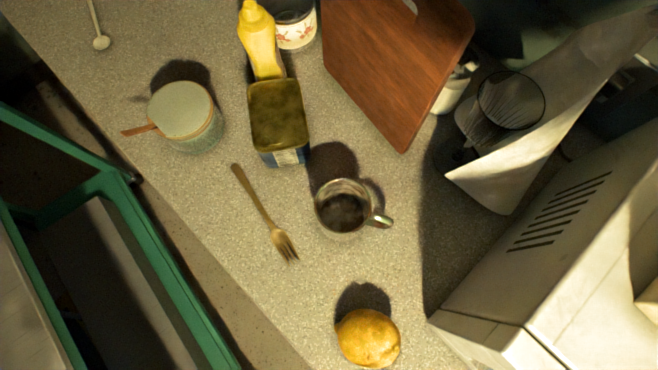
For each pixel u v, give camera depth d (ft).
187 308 3.938
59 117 5.428
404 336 1.783
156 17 2.365
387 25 1.377
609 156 1.506
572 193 1.509
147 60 2.264
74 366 1.857
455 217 1.965
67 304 4.620
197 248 4.841
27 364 1.799
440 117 2.148
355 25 1.588
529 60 2.121
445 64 1.225
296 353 4.455
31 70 5.365
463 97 2.189
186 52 2.283
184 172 2.040
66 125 5.388
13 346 1.823
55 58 2.267
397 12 1.276
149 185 5.107
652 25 0.946
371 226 1.949
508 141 1.778
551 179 1.973
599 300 1.001
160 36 2.319
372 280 1.864
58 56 2.272
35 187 5.095
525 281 1.199
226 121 2.137
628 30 1.041
